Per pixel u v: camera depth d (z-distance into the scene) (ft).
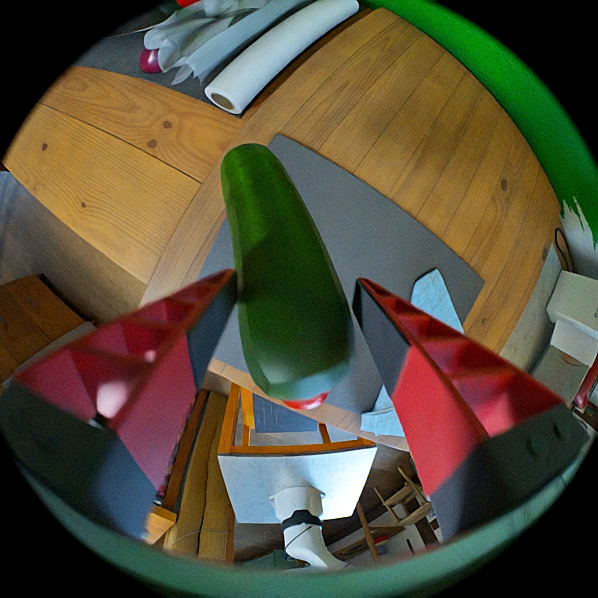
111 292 3.901
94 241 0.921
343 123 0.836
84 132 0.747
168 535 1.761
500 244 1.050
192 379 0.172
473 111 0.840
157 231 0.960
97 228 0.908
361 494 6.253
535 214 1.031
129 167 0.860
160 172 0.892
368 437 1.263
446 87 0.798
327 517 2.391
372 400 1.174
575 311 0.987
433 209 0.966
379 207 0.933
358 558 5.356
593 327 0.785
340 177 0.887
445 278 1.046
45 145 0.692
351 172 0.896
